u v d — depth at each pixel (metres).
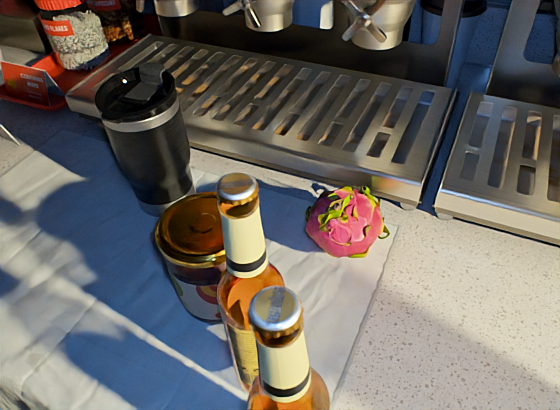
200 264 0.380
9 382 0.427
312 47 0.747
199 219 0.410
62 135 0.703
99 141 0.688
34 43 0.896
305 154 0.558
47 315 0.477
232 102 0.699
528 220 0.483
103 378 0.425
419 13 0.785
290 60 0.724
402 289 0.482
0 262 0.530
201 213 0.416
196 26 0.816
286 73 0.743
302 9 0.732
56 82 0.815
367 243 0.467
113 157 0.659
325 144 0.616
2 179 0.636
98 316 0.473
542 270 0.492
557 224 0.471
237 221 0.268
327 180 0.582
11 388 0.429
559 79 0.621
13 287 0.504
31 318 0.475
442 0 0.640
